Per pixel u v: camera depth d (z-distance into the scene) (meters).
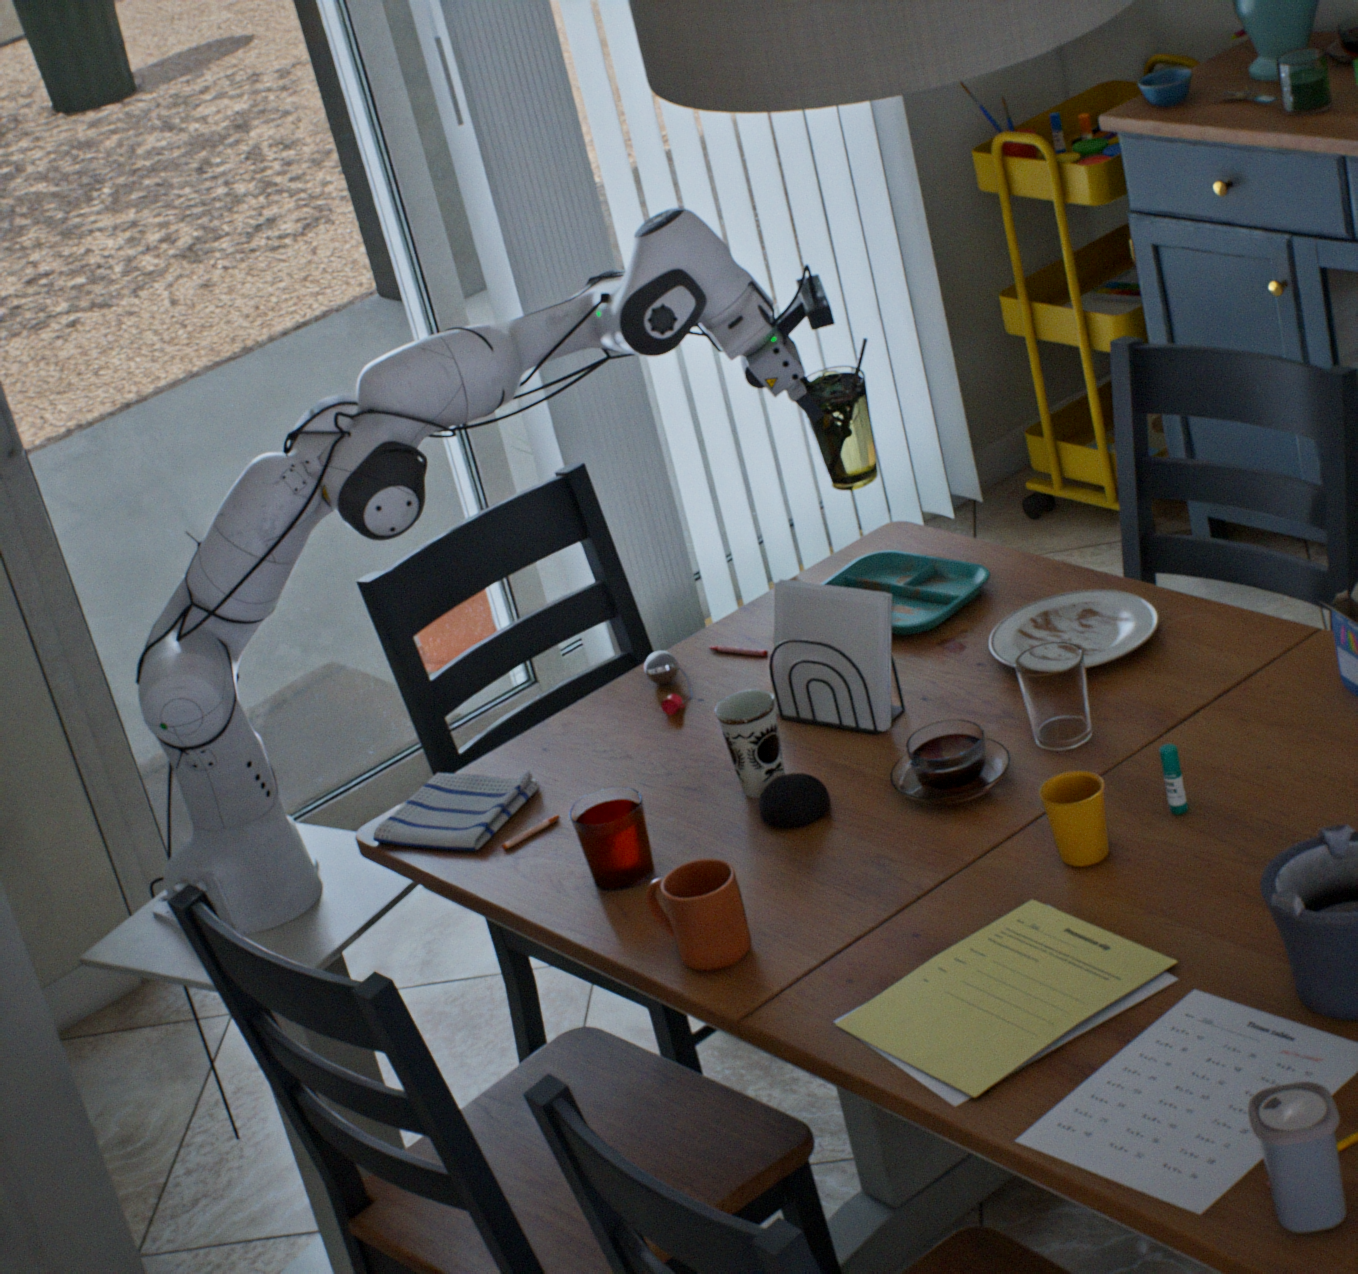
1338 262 4.988
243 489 3.489
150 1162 4.526
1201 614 3.700
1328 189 4.934
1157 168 5.211
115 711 4.909
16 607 4.737
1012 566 3.938
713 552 5.526
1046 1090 2.891
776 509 5.594
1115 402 4.133
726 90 2.809
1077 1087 2.884
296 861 3.703
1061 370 6.132
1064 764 3.443
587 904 3.397
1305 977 2.891
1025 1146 2.819
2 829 4.799
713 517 5.468
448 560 4.038
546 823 3.578
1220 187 5.077
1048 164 5.391
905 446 5.736
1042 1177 2.795
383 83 4.989
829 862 3.362
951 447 5.897
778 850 3.411
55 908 4.890
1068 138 5.738
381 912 3.668
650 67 2.913
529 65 5.000
